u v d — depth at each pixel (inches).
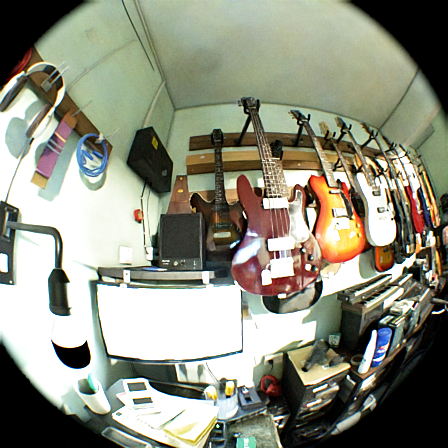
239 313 19.14
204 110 49.78
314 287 23.69
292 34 18.73
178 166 42.82
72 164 12.52
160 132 39.95
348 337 18.50
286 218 19.81
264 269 18.18
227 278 33.13
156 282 33.66
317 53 22.54
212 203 34.05
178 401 6.73
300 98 43.68
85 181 15.16
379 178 35.99
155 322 15.60
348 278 29.18
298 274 17.46
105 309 13.90
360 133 42.70
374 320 15.72
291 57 27.45
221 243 31.01
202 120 47.98
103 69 12.41
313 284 23.90
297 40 20.38
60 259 4.67
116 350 12.18
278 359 24.22
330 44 16.77
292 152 40.26
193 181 40.86
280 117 46.06
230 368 17.21
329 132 34.04
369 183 23.83
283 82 38.21
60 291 3.93
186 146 44.83
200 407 6.15
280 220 19.81
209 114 48.74
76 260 12.80
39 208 8.05
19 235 5.25
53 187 9.92
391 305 15.53
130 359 12.30
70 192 12.62
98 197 17.90
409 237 16.85
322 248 21.41
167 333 15.53
